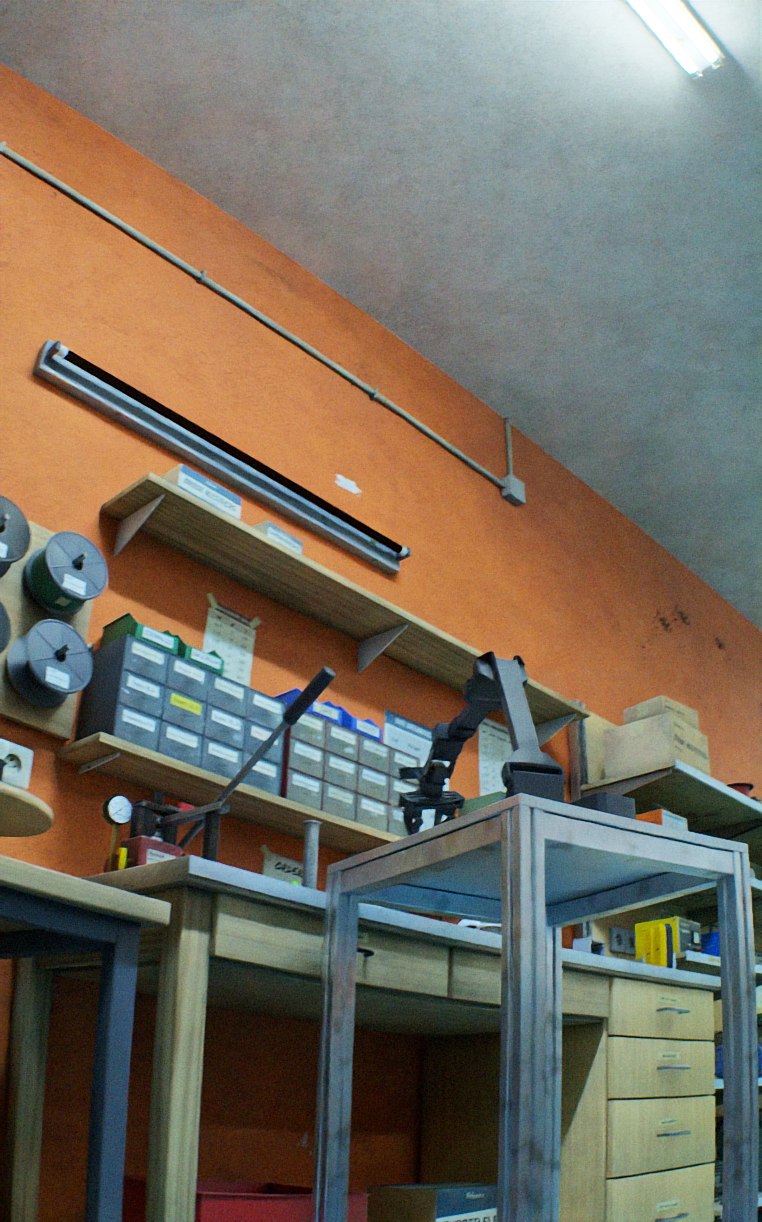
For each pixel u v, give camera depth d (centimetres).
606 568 417.8
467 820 138.6
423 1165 236.4
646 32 243.1
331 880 163.9
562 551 394.3
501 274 328.8
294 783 231.8
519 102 268.2
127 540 233.3
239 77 262.9
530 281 330.8
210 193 301.1
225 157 288.7
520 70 258.3
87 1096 182.9
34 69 256.5
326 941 159.2
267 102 270.8
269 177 295.7
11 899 131.2
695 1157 229.2
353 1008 153.4
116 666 209.1
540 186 295.2
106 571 217.4
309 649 274.5
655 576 452.1
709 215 299.3
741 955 143.0
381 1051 244.8
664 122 269.7
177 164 290.7
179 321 277.0
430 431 348.5
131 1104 189.4
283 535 258.7
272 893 160.6
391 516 320.2
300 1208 152.3
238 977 164.3
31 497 222.9
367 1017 211.6
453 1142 233.7
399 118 275.3
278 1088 217.9
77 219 259.1
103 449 243.1
